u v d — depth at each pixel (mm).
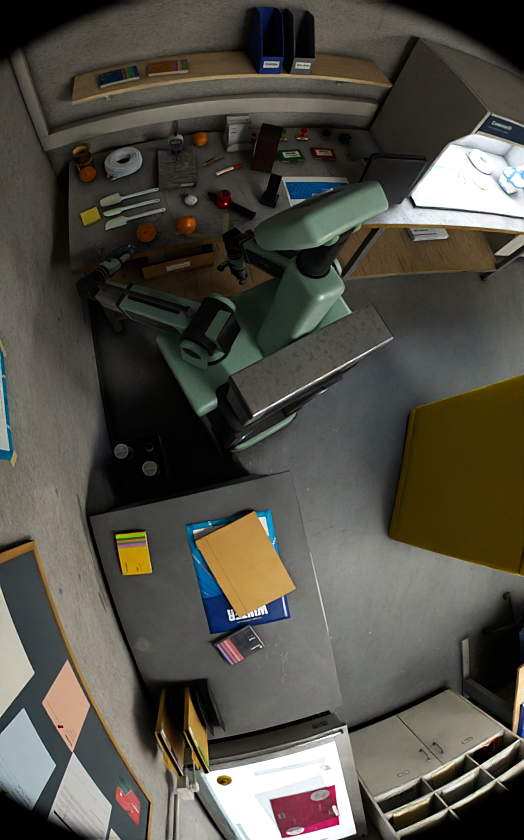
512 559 1233
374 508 2339
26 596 697
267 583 1348
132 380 2249
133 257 1455
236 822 1158
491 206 1701
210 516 1378
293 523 1411
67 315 1641
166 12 789
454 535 1664
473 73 943
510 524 1306
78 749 586
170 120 1403
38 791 363
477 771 1245
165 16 809
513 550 1244
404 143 1455
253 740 1322
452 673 2276
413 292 2554
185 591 1335
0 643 523
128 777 725
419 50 995
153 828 659
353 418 2386
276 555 1364
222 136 1557
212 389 1184
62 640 786
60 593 908
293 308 840
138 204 1452
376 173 1348
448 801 1192
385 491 2360
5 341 914
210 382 1186
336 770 1258
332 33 1004
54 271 1486
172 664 1291
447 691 2148
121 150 1426
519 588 2418
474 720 1694
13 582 663
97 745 679
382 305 2506
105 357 2244
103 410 2108
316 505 2298
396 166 1299
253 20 881
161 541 1346
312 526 2281
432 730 1781
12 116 878
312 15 840
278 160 1571
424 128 1273
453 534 1674
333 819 1207
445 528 1753
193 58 1046
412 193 1594
